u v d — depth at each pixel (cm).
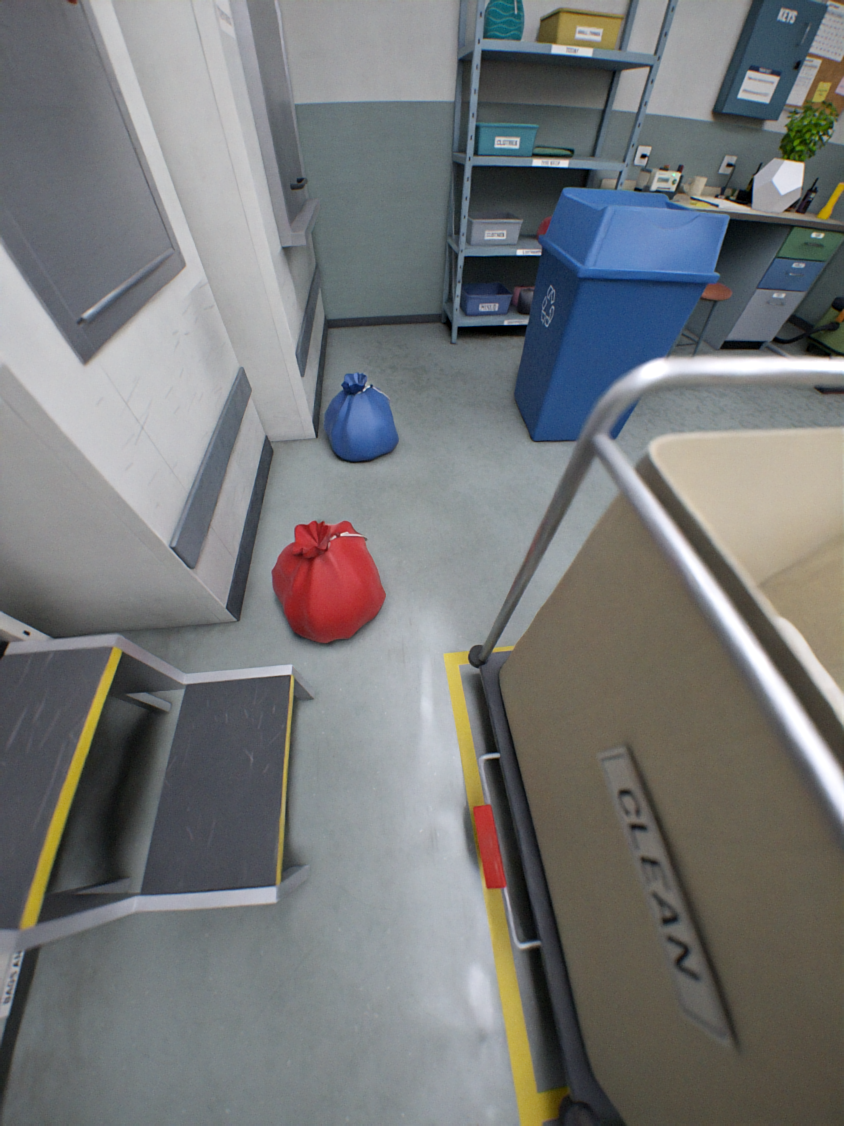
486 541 129.0
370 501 141.8
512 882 72.1
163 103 79.2
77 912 43.8
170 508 80.0
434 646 105.0
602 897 41.6
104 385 61.6
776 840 20.4
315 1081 54.2
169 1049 55.9
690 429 172.6
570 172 191.4
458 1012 60.0
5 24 39.4
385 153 178.9
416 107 165.5
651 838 32.1
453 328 223.1
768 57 146.3
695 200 182.3
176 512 82.3
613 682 38.2
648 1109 31.9
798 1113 17.1
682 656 28.0
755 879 21.8
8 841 40.4
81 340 55.9
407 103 164.0
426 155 181.1
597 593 39.7
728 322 219.7
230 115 83.0
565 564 122.6
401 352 223.6
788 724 17.6
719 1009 23.7
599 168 164.5
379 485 147.5
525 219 208.7
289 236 122.6
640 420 177.0
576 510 138.3
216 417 107.4
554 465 154.9
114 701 95.0
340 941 66.5
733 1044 22.7
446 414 179.5
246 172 92.6
